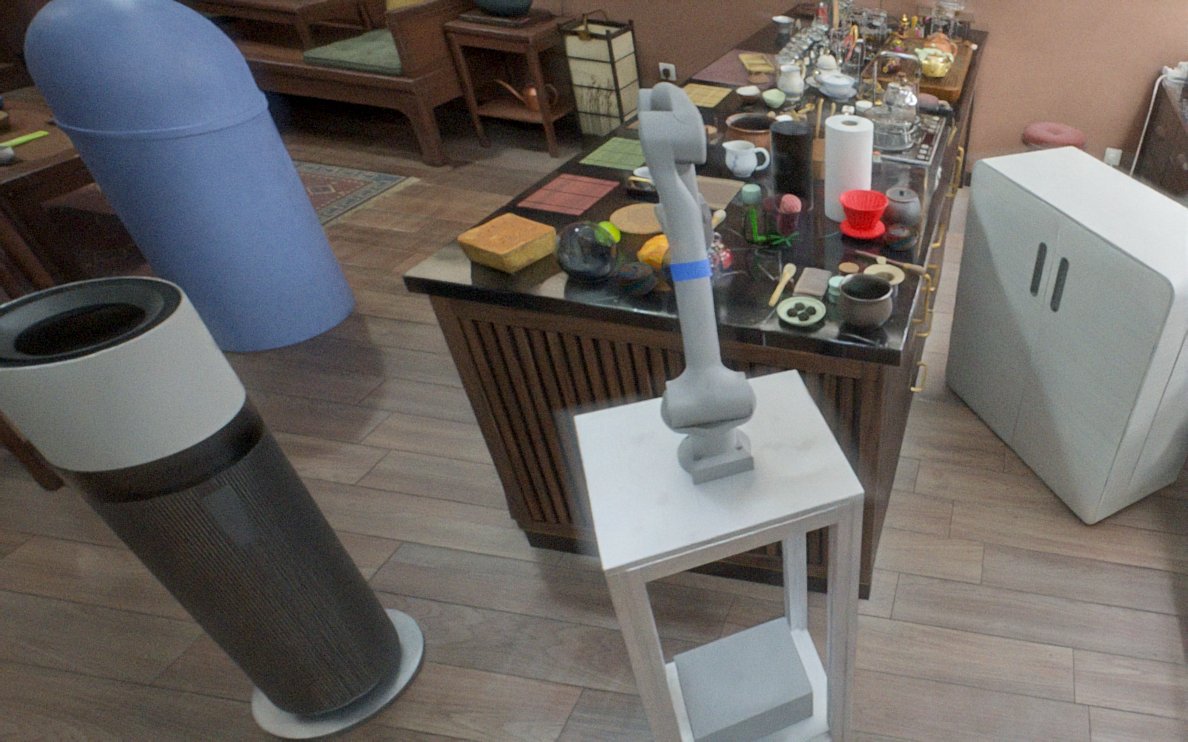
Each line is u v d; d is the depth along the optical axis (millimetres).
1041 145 3546
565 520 1822
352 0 3605
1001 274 2199
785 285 1505
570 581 1861
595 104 3785
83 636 1607
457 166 3647
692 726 1365
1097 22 3580
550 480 1732
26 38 1849
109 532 1818
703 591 1882
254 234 2236
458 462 2128
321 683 1458
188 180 2064
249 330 2360
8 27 3939
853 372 1429
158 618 1660
